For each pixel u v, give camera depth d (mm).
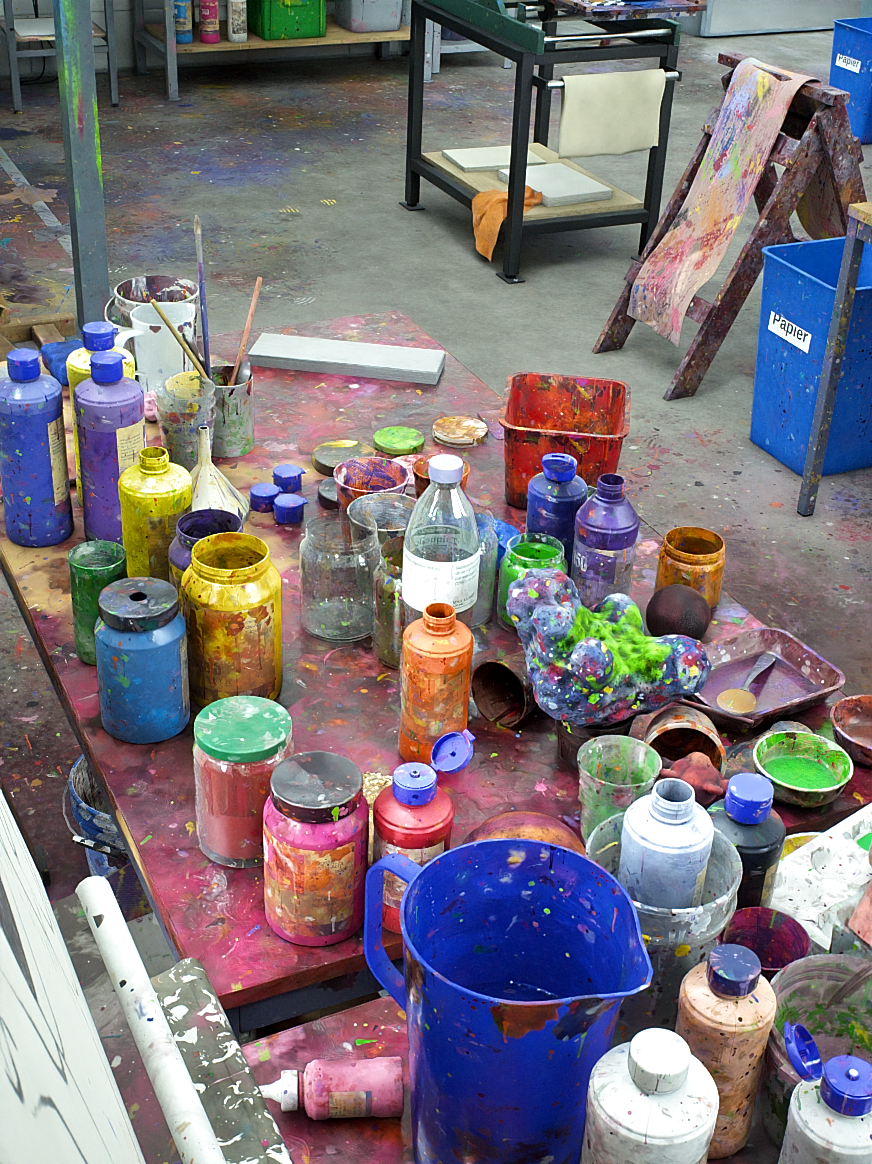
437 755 1385
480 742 1663
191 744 1639
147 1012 944
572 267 5115
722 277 5093
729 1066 1163
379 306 4748
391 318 2679
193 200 5543
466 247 5238
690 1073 1018
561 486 1844
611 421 2200
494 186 5181
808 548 3577
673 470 3886
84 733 1648
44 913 907
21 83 6803
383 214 5498
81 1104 584
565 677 1543
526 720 1700
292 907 1373
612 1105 1000
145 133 6241
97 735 1645
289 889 1364
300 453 2227
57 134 6177
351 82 7083
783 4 8276
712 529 3635
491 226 4982
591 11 4403
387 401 2389
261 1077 1267
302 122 6475
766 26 8297
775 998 1172
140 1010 945
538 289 4929
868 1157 1058
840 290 3428
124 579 1621
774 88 4113
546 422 2216
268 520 2056
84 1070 681
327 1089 1213
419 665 1556
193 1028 1072
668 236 4368
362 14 6964
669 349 4553
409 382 2453
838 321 3453
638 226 5503
